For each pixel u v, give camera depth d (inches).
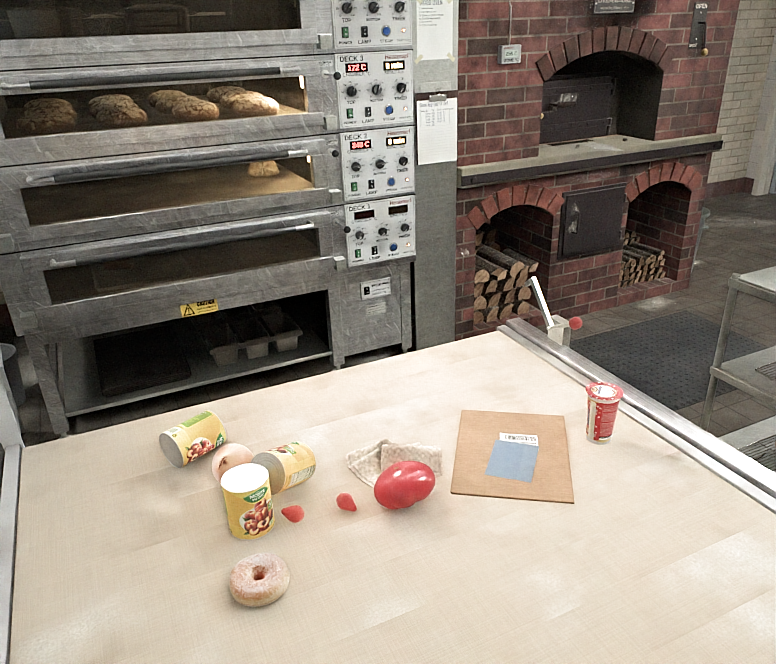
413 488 43.22
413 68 115.50
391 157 118.91
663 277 170.27
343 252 122.67
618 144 143.78
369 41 109.08
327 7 104.57
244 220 112.13
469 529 42.99
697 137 149.04
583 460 49.27
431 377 61.29
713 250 197.60
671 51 138.05
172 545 42.43
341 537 42.66
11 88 87.17
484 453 50.14
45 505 46.36
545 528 42.87
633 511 44.09
